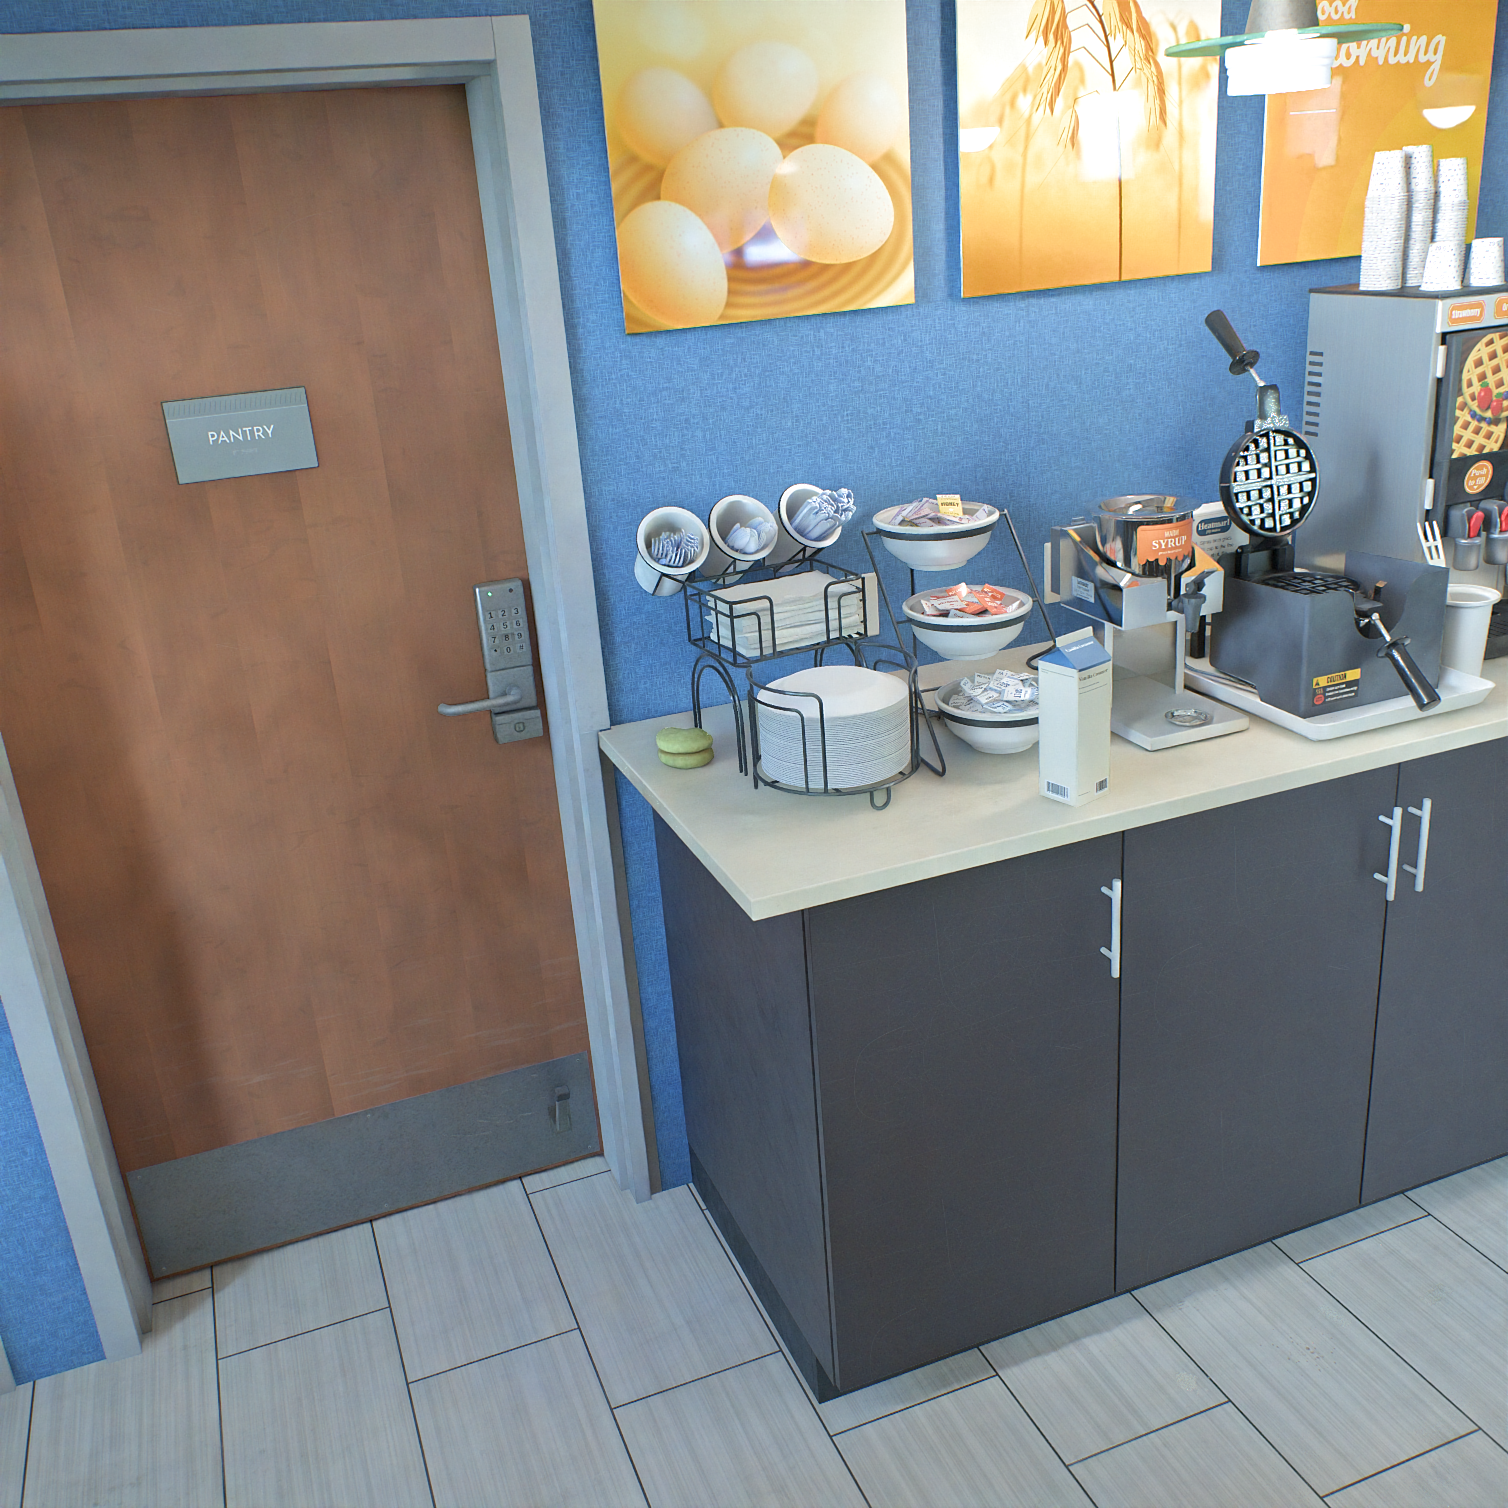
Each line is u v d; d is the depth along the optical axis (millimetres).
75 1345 2470
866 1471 2164
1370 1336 2337
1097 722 1996
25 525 2199
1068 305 2541
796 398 2414
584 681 2417
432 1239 2728
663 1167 2794
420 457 2377
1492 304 2425
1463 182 2509
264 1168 2663
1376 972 2310
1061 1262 2256
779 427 2419
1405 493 2531
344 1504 2178
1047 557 2677
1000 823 1984
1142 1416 2222
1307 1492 2074
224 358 2227
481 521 2444
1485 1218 2572
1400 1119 2442
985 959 2018
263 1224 2697
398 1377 2409
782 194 2274
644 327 2261
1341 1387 2245
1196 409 2701
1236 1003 2220
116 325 2161
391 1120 2726
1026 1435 2204
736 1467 2188
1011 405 2561
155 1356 2495
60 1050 2317
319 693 2435
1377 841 2222
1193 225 2551
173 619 2316
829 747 2023
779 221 2286
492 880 2652
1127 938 2100
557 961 2750
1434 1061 2427
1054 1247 2240
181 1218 2635
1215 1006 2206
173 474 2251
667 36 2141
